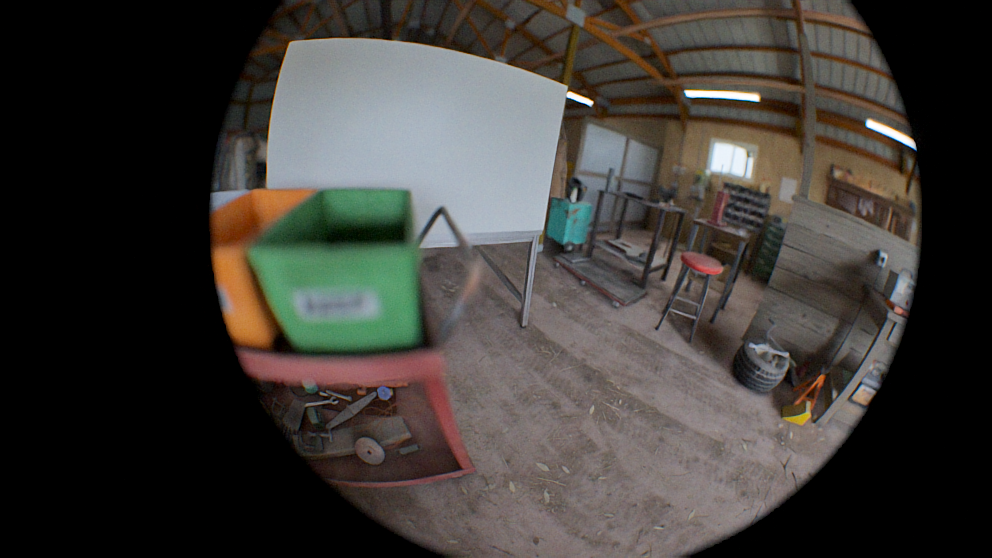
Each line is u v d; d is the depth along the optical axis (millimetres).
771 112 2916
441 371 272
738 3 1576
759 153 3086
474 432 672
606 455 653
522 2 3271
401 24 2558
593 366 1227
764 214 3060
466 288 350
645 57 3654
